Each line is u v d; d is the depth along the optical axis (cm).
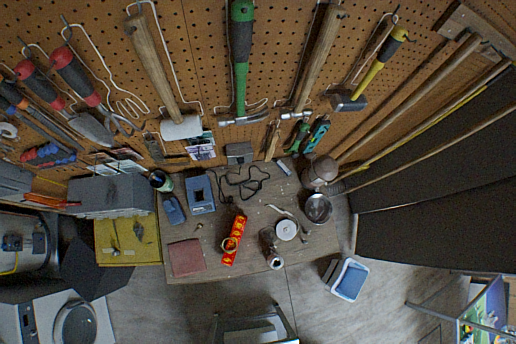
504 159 46.2
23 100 21.9
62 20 16.1
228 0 23.1
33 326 50.4
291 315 145.3
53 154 41.7
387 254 120.0
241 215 79.6
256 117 50.3
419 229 97.3
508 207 43.6
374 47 35.4
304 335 138.4
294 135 76.3
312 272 161.1
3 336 36.4
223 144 72.1
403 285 159.3
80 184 66.1
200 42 29.5
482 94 52.4
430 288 157.8
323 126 64.2
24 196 63.8
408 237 104.9
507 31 23.7
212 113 51.5
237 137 68.8
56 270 96.3
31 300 57.0
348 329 141.4
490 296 89.3
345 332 140.2
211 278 76.6
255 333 113.7
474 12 20.3
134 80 33.3
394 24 27.0
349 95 47.2
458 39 28.3
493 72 29.2
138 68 30.8
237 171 94.9
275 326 123.5
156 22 23.5
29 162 40.1
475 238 56.8
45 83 20.6
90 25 19.3
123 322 124.2
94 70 27.3
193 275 76.2
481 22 22.1
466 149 66.0
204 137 59.9
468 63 39.1
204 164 88.8
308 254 84.2
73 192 64.4
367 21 28.6
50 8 13.8
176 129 42.8
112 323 121.5
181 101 43.7
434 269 166.5
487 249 48.6
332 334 139.3
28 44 16.1
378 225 141.8
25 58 17.7
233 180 93.2
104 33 21.7
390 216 130.1
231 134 65.7
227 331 118.9
